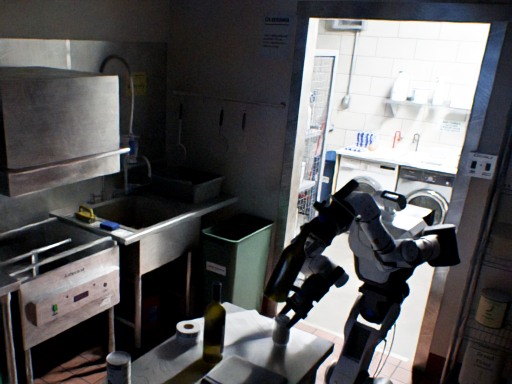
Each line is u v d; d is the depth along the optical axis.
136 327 3.311
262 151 3.636
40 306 2.542
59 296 2.627
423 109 5.488
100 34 3.315
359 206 1.702
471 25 5.035
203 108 3.825
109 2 3.309
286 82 3.394
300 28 3.237
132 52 3.570
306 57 3.283
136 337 3.338
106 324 3.723
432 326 3.260
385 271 2.103
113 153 2.629
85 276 2.806
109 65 3.433
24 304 2.516
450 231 1.950
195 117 3.889
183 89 3.877
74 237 3.154
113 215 3.598
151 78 3.785
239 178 3.807
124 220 3.702
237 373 1.751
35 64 2.986
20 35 2.871
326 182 5.750
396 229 2.033
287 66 3.361
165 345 1.921
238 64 3.562
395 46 5.481
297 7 3.211
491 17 2.648
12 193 2.300
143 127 3.846
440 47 5.240
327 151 6.062
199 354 1.879
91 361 3.304
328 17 3.121
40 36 2.973
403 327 3.891
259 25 3.397
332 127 6.069
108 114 2.641
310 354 1.914
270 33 3.364
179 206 3.545
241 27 3.475
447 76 5.273
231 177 3.846
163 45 3.800
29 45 2.925
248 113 3.619
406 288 2.323
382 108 5.727
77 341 3.505
